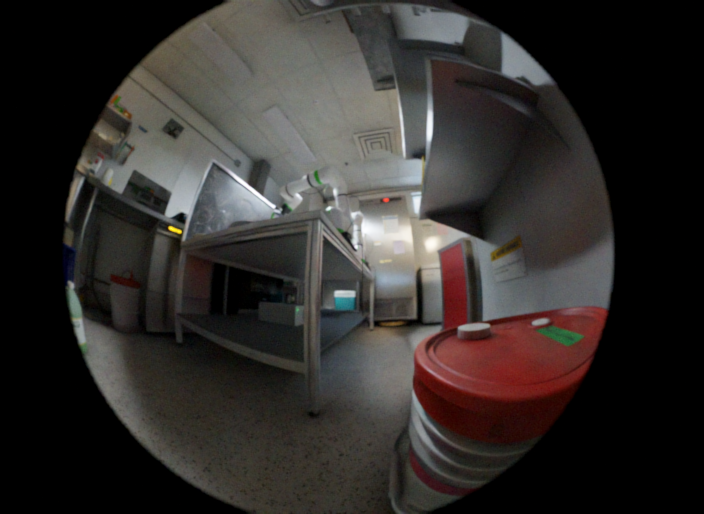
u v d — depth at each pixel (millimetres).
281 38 631
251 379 596
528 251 247
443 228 2862
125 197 459
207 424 201
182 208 1407
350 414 412
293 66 1042
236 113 1536
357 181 3267
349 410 438
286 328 951
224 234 689
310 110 1710
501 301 377
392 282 2238
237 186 1405
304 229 569
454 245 1437
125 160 501
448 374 88
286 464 154
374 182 3271
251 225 641
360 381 684
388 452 203
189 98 967
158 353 447
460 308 1275
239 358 819
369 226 2546
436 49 176
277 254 1032
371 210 2601
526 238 253
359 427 335
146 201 696
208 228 1107
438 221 586
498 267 405
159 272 766
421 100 404
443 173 367
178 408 193
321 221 581
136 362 241
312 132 2091
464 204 493
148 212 689
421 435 80
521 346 88
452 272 1456
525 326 134
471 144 250
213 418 242
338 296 2731
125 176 578
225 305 1458
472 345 150
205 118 1420
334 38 711
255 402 418
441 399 77
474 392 55
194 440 107
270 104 1532
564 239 112
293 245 850
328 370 828
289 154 2509
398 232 2379
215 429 198
